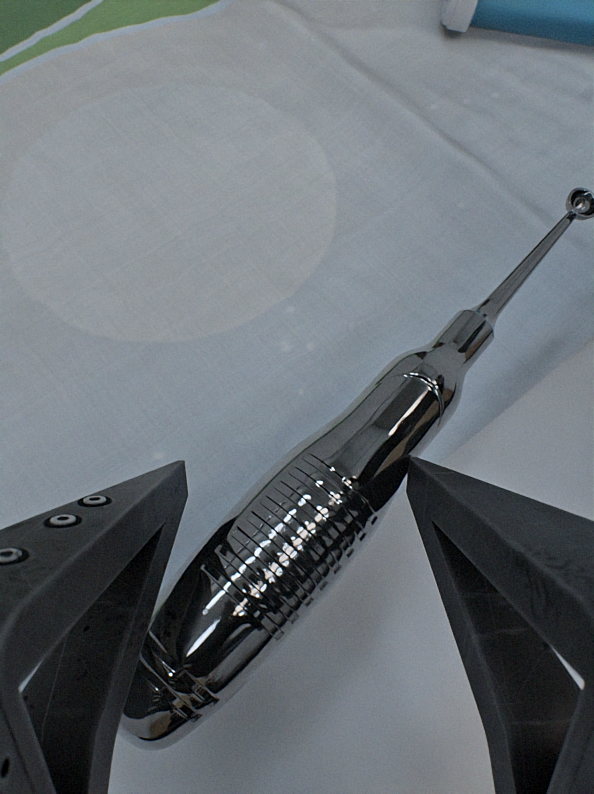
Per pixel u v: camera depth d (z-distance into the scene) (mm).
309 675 189
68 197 261
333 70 281
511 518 99
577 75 294
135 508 111
